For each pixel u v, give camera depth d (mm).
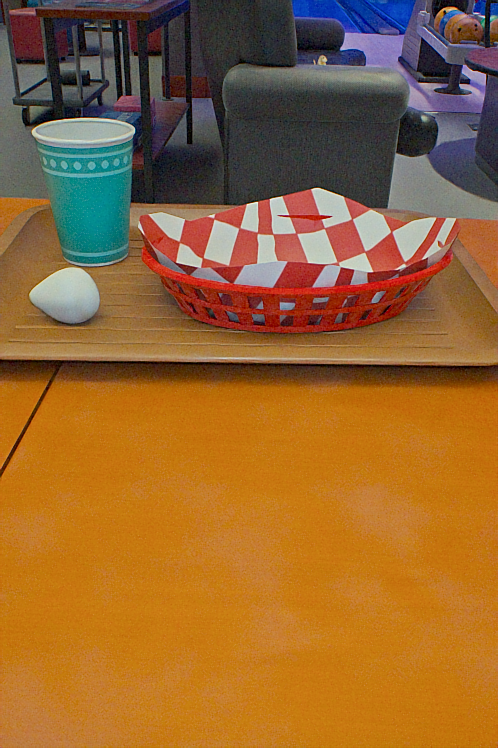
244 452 396
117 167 565
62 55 6322
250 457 393
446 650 288
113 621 296
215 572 320
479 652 288
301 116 2514
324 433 414
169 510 354
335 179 2658
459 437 414
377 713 263
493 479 382
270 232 596
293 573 321
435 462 393
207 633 292
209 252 577
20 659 279
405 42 6723
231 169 2637
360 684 274
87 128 609
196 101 4958
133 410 429
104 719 258
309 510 357
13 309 534
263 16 2397
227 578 317
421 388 459
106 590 310
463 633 295
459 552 335
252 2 2390
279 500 363
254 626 296
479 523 352
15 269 585
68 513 351
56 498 360
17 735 252
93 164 551
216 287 472
